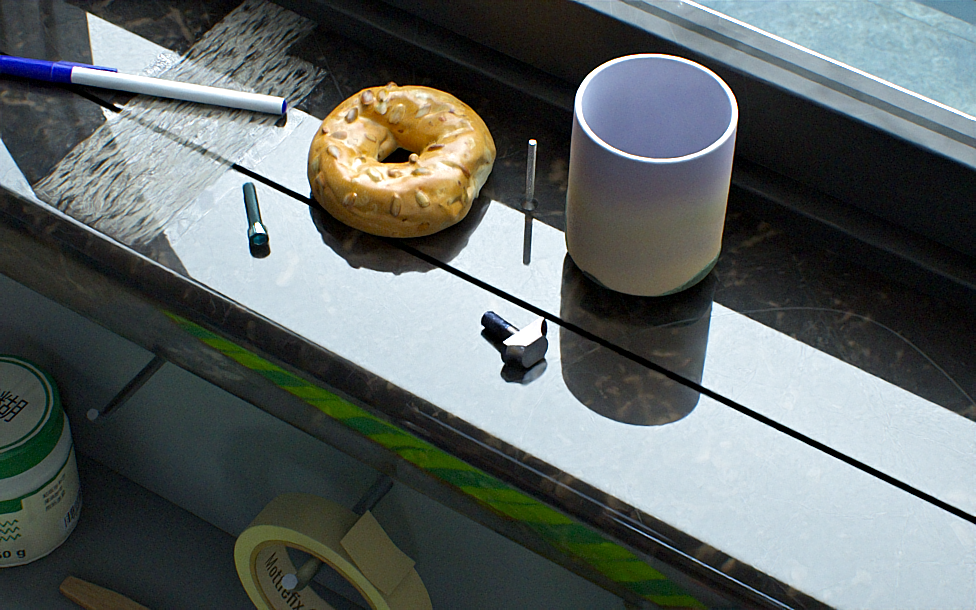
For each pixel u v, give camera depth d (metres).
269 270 1.036
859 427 0.978
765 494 0.952
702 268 1.017
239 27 1.151
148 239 1.048
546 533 0.975
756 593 0.924
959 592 0.920
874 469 0.963
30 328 1.202
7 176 1.074
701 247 1.004
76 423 1.240
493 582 1.103
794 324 1.019
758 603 0.924
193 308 1.026
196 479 1.204
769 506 0.948
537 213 1.064
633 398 0.987
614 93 1.012
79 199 1.065
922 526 0.942
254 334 1.014
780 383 0.995
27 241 1.065
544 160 1.089
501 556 1.084
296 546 1.066
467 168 1.047
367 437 1.007
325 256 1.042
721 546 0.933
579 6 1.053
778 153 1.040
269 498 1.173
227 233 1.051
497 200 1.069
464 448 0.974
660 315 1.021
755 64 1.025
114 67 1.129
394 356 1.001
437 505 1.088
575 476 0.957
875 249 1.034
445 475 0.991
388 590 1.050
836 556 0.931
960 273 1.020
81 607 1.189
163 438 1.196
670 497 0.950
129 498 1.239
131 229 1.052
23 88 1.117
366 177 1.038
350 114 1.069
